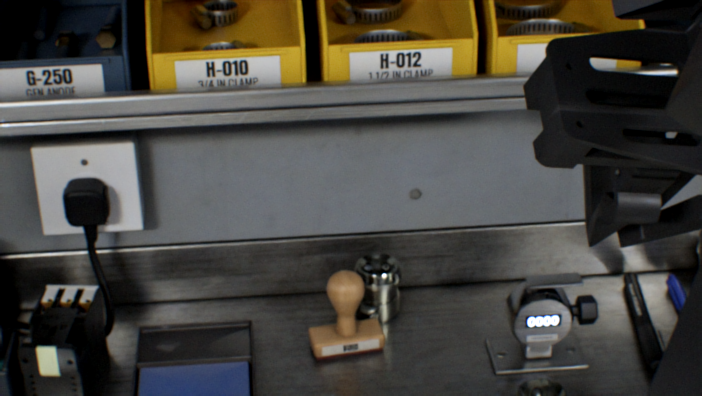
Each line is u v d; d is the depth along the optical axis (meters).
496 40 0.901
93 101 0.876
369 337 1.130
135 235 1.169
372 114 0.900
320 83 0.891
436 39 0.985
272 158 1.144
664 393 0.316
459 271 1.222
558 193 1.191
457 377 1.107
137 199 1.113
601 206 0.532
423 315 1.186
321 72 0.928
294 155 1.145
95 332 1.065
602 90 0.487
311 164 1.151
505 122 1.149
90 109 0.878
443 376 1.108
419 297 1.211
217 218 1.169
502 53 0.906
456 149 1.158
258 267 1.198
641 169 0.503
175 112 0.886
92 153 1.088
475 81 0.897
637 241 0.586
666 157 0.481
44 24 0.996
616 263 1.235
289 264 1.200
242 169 1.147
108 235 1.166
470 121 1.145
